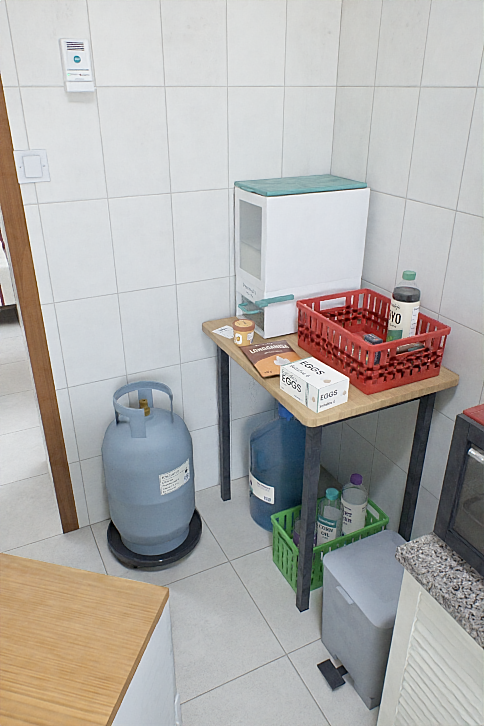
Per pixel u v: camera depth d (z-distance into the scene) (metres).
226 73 1.675
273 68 1.733
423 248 1.642
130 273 1.793
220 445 2.142
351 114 1.812
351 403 1.452
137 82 1.576
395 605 1.370
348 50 1.764
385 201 1.749
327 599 1.546
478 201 1.434
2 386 3.095
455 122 1.449
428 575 0.969
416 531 1.941
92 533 2.082
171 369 2.007
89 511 2.096
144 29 1.530
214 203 1.825
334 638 1.563
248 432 2.294
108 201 1.672
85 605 0.859
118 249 1.744
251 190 1.654
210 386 2.114
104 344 1.851
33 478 2.373
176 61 1.599
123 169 1.654
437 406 1.722
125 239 1.741
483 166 1.400
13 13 1.386
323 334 1.613
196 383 2.080
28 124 1.497
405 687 1.148
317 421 1.392
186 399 2.089
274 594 1.834
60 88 1.497
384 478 2.050
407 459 1.906
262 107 1.768
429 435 1.781
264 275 1.714
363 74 1.724
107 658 0.780
